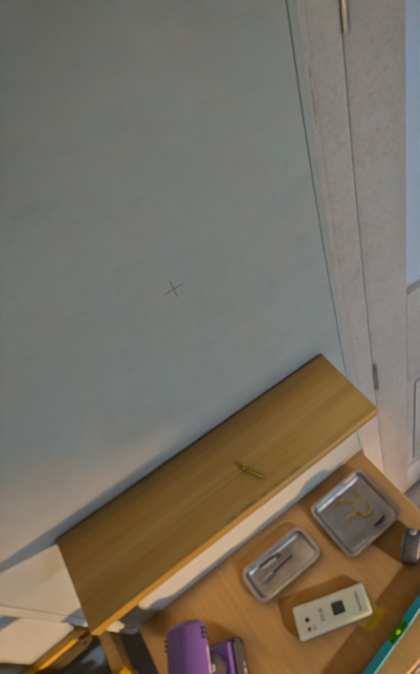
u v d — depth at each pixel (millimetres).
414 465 1797
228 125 444
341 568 941
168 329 525
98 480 564
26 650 755
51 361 435
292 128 500
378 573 936
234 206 503
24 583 564
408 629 862
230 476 629
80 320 436
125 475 596
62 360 443
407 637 852
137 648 1042
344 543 974
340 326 778
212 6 368
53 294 402
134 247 440
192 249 493
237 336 616
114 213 407
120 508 590
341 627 863
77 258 403
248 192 506
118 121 366
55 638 794
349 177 698
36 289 388
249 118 456
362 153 705
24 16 287
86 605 510
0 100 301
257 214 532
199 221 480
